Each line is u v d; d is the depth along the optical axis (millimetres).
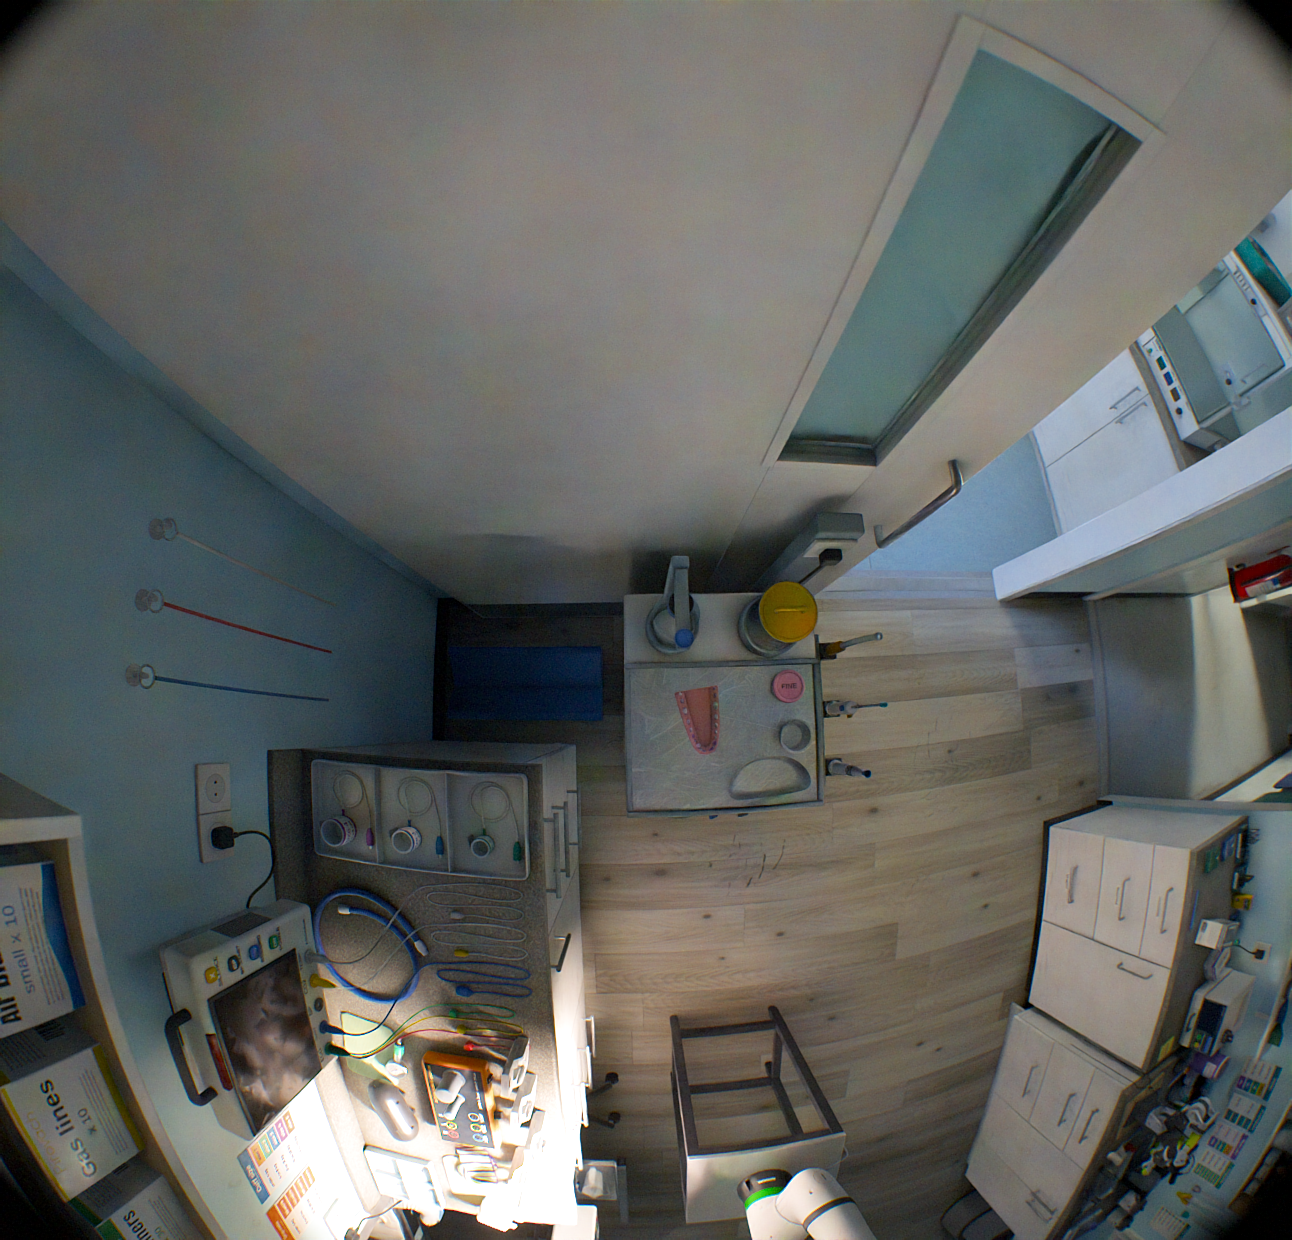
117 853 387
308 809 857
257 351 408
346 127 203
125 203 173
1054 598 1935
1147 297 285
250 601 767
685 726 965
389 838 849
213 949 405
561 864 1231
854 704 952
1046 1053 1113
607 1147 1371
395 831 839
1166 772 1735
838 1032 1518
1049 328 381
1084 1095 808
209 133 160
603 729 1794
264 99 156
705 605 1035
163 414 507
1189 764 1739
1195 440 1107
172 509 556
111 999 185
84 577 389
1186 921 777
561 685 1800
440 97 201
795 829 1720
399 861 839
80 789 349
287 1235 272
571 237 343
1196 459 1124
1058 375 451
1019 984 1526
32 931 144
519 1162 633
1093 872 1289
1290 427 478
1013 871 1661
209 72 114
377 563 1304
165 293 284
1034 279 324
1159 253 229
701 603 1036
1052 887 1500
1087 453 1669
